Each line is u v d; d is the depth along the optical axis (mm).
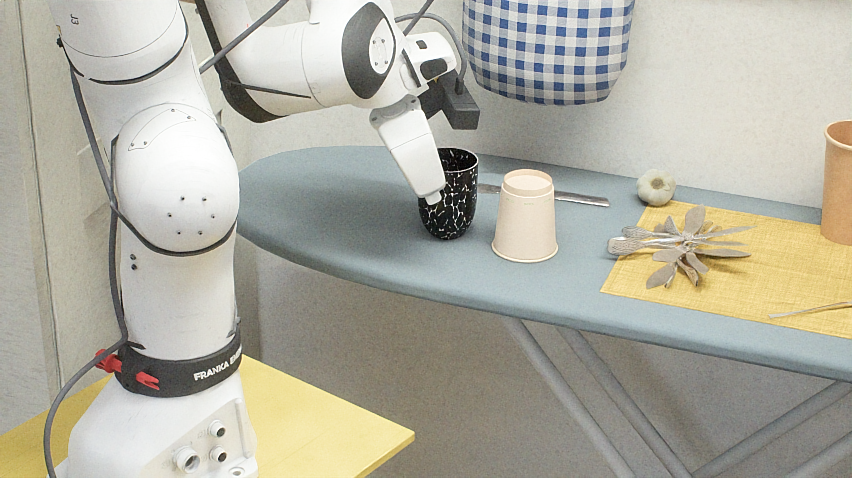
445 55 1776
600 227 1956
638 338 1753
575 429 2306
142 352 1553
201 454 1579
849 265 1877
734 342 1720
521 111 2111
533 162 2123
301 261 1896
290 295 2380
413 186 1776
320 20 1660
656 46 2005
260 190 2034
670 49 2001
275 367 2451
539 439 2336
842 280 1844
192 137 1421
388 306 2326
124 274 1525
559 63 1917
